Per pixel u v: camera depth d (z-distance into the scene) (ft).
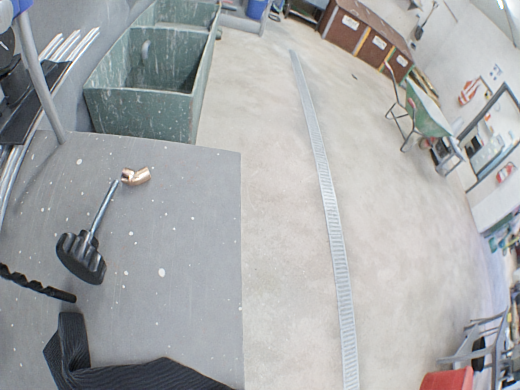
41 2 0.624
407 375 2.910
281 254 3.468
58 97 1.384
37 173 0.553
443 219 6.102
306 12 9.955
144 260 0.628
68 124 1.695
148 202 0.724
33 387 0.196
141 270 0.609
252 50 6.327
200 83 2.809
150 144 0.834
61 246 0.377
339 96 6.764
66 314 0.390
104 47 2.119
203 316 0.616
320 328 3.050
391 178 5.665
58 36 0.871
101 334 0.455
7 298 0.280
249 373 2.434
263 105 5.076
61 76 0.725
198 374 0.510
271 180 4.097
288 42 7.638
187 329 0.578
